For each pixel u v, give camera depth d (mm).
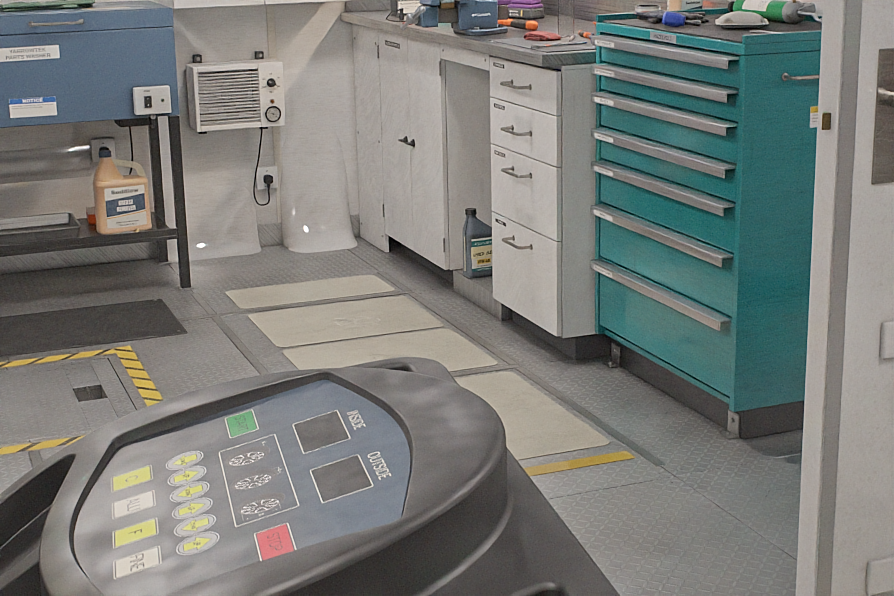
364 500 740
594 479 3402
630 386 4040
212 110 5472
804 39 3391
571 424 3754
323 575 666
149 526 777
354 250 5681
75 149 5422
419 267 5397
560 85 4041
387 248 5633
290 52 5635
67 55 4813
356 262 5492
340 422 847
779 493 3300
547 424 3758
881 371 2252
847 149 2124
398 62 5236
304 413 874
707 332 3653
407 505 711
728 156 3467
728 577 2901
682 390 3884
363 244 5777
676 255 3754
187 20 5462
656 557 2995
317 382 917
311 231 5744
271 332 4616
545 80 4097
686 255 3706
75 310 4909
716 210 3481
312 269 5402
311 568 667
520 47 4189
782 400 3619
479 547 738
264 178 5657
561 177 4112
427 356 4338
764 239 3484
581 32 4412
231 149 5641
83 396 4149
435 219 5065
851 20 2073
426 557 702
